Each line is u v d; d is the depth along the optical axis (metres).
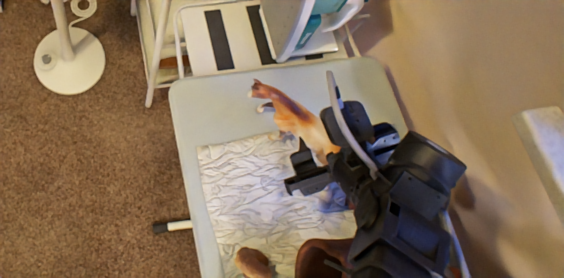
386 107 0.901
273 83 0.926
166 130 1.772
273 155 0.869
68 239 1.628
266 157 0.868
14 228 1.646
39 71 1.863
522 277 0.745
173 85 0.933
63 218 1.656
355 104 0.635
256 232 0.817
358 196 0.615
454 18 0.821
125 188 1.691
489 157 0.781
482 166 0.798
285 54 0.924
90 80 1.842
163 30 1.259
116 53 1.904
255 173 0.857
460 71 0.821
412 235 0.505
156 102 1.817
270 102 0.857
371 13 1.057
